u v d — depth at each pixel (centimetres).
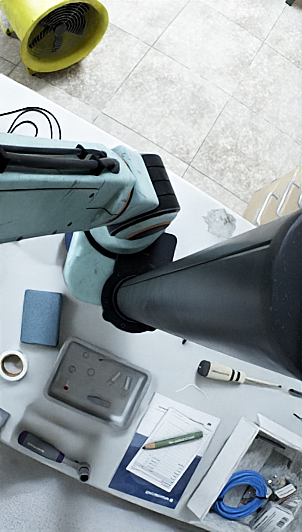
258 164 156.4
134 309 30.3
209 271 12.6
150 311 23.1
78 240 45.5
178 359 66.1
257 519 63.8
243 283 9.6
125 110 144.8
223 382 67.6
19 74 135.9
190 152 149.6
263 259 8.7
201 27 156.9
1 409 57.9
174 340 66.2
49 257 62.4
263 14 166.4
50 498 56.0
